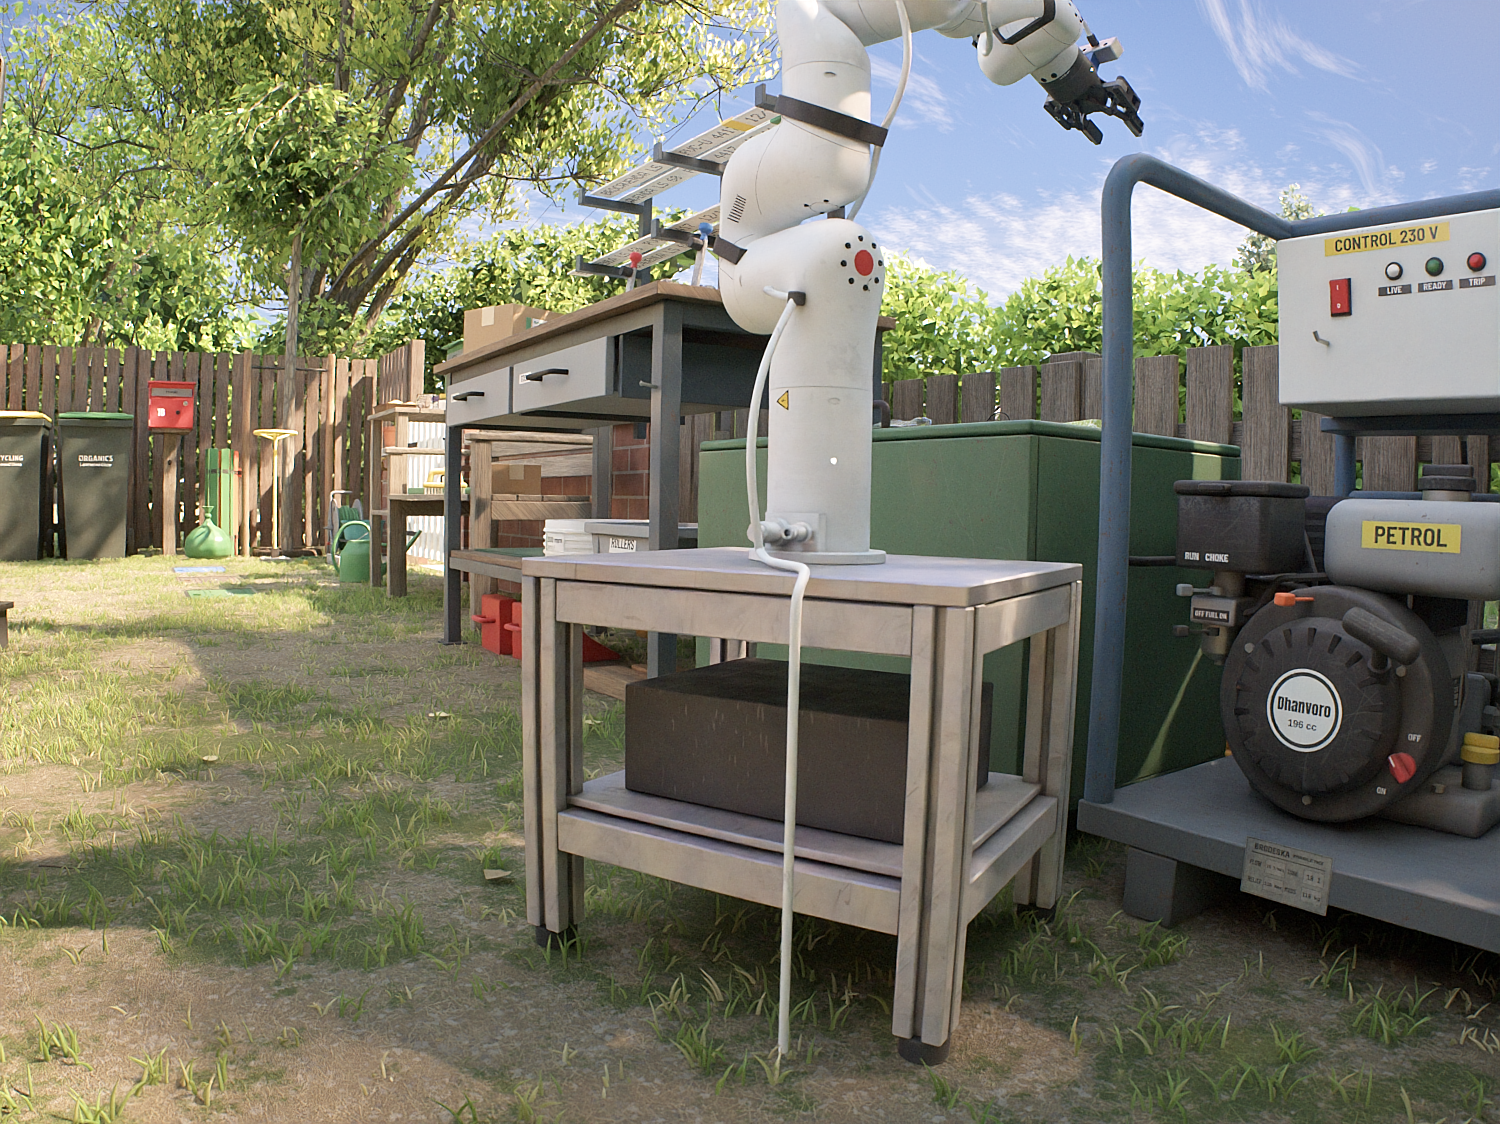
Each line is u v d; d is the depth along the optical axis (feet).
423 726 5.902
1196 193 3.498
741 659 3.550
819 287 2.831
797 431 2.901
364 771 4.783
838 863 2.502
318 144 20.265
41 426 18.629
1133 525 3.928
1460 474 2.934
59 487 20.730
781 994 2.391
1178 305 16.691
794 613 2.325
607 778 3.173
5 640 7.862
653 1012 2.512
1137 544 3.952
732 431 9.835
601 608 2.785
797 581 2.350
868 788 2.616
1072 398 6.407
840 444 2.892
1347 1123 1.876
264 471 23.469
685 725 2.914
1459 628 4.094
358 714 6.074
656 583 2.674
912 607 2.309
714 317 5.950
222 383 22.724
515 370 7.573
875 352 6.641
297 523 24.017
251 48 34.444
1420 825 2.936
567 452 12.817
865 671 3.338
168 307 24.442
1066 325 18.543
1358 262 3.541
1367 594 2.891
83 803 3.760
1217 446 4.270
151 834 3.526
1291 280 3.793
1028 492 3.560
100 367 21.054
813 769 2.700
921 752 2.302
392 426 23.349
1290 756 2.957
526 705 2.947
